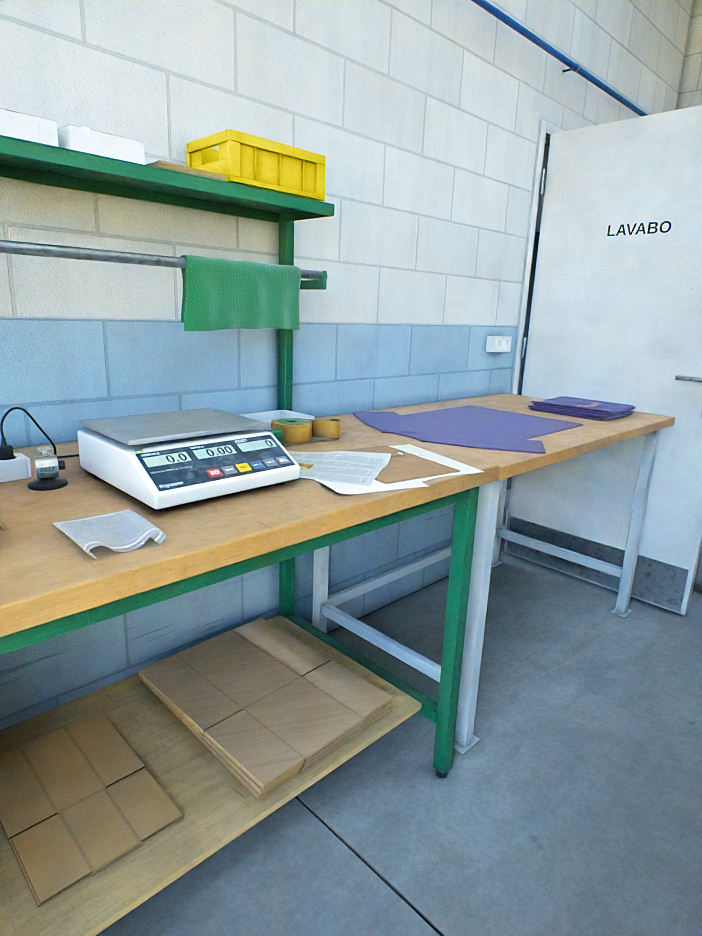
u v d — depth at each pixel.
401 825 1.456
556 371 2.783
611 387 2.610
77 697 1.620
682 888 1.321
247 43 1.566
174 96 1.461
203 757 1.385
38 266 1.329
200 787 1.298
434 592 2.680
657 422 2.195
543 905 1.271
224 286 1.451
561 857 1.386
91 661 1.626
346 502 1.075
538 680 2.059
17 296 1.313
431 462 1.368
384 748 1.710
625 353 2.544
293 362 1.904
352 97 1.846
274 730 1.428
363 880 1.311
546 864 1.366
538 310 2.800
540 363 2.835
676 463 2.465
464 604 1.476
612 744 1.762
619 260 2.503
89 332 1.438
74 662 1.592
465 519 1.404
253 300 1.512
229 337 1.717
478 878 1.326
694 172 2.257
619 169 2.447
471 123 2.270
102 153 1.162
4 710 1.487
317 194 1.549
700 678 2.107
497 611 2.530
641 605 2.633
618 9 2.854
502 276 2.639
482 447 1.641
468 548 1.431
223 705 1.511
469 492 1.380
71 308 1.397
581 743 1.761
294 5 1.639
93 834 1.165
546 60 2.528
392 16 1.889
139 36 1.376
